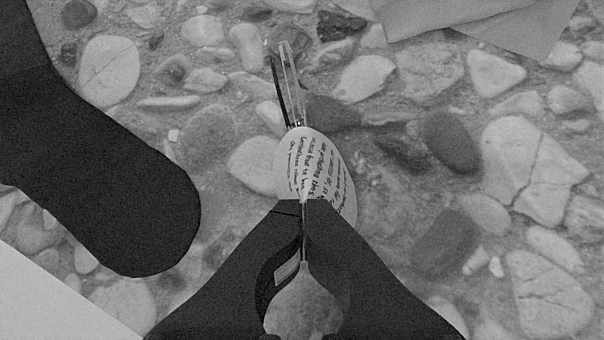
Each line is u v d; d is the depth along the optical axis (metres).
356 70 0.235
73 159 0.256
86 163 0.252
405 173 0.207
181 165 0.239
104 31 0.294
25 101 0.279
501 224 0.189
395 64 0.231
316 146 0.176
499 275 0.181
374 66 0.233
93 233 0.233
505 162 0.198
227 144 0.237
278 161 0.192
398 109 0.221
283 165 0.180
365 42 0.241
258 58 0.254
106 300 0.220
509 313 0.175
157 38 0.280
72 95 0.275
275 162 0.199
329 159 0.173
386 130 0.218
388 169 0.210
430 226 0.195
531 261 0.181
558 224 0.183
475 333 0.176
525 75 0.211
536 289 0.176
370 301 0.098
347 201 0.164
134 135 0.253
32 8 0.321
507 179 0.195
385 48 0.236
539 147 0.197
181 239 0.220
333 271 0.117
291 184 0.161
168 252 0.219
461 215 0.194
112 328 0.214
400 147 0.213
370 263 0.109
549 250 0.180
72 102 0.273
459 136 0.208
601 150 0.190
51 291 0.230
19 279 0.237
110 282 0.223
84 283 0.226
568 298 0.173
